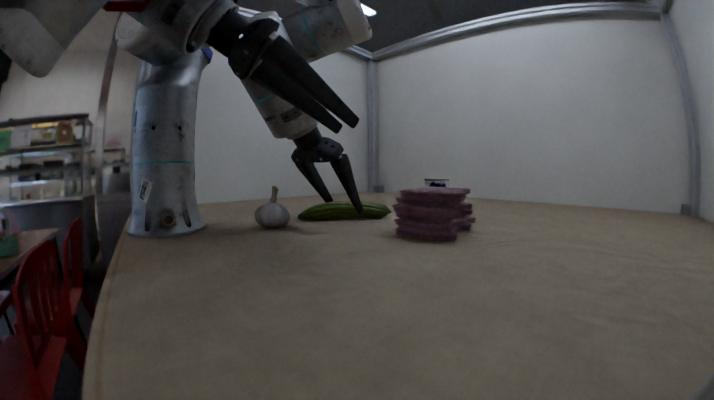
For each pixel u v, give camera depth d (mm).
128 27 260
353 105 1320
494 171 966
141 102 336
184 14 182
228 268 247
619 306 116
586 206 689
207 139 846
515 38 812
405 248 329
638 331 80
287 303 182
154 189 354
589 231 348
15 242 382
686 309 64
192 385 86
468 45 973
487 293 185
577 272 194
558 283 180
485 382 91
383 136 1376
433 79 1127
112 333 104
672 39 268
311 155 449
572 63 663
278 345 129
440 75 1098
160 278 201
